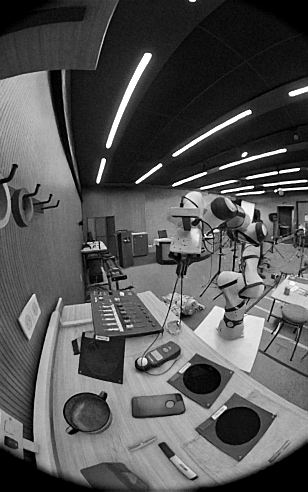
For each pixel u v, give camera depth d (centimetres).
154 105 127.3
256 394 18.0
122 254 408.8
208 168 354.0
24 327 27.0
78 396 20.0
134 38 37.4
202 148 240.3
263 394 16.9
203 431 12.0
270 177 357.7
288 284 145.4
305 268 234.7
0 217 18.9
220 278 67.5
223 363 33.9
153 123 165.6
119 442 10.1
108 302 65.9
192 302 178.4
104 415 17.6
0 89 9.8
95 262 357.0
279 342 95.3
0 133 18.3
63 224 125.2
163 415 18.5
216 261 429.0
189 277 326.1
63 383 25.7
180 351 42.5
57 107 58.0
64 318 61.3
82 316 65.2
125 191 538.2
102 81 80.3
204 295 238.0
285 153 188.7
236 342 57.5
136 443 10.3
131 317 56.6
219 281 67.5
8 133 22.0
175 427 14.8
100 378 30.5
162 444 9.6
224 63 54.8
